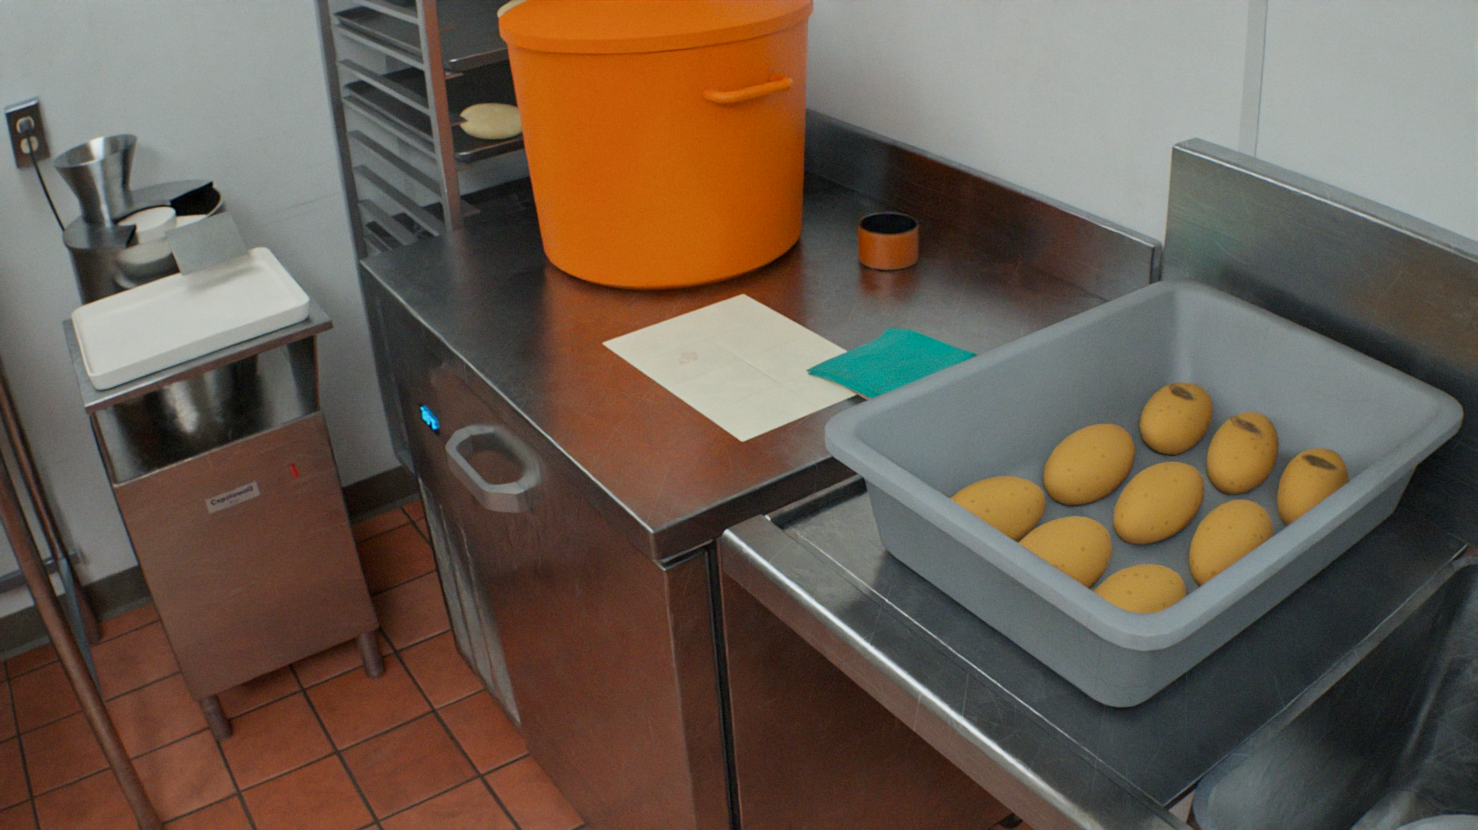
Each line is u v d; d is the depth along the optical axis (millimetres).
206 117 2257
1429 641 1109
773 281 1665
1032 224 1649
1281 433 1272
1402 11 1120
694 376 1445
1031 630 994
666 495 1237
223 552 2036
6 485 1585
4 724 2189
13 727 2183
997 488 1134
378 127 2493
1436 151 1146
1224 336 1314
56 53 2013
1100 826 842
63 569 2282
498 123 1988
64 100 2059
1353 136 1228
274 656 2175
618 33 1457
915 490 1020
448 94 2310
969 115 1733
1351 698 1012
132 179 2209
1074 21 1509
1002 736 929
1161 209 1500
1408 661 1087
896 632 1043
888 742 1559
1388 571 1085
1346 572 1089
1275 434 1216
